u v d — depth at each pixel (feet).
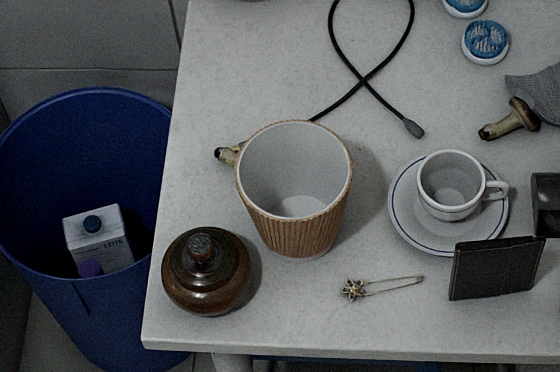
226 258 3.327
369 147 3.701
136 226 6.235
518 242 3.119
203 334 3.413
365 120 3.753
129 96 5.230
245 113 3.800
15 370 5.984
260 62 3.900
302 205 3.598
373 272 3.477
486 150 3.665
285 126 3.343
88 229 5.658
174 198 3.655
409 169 3.601
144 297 5.103
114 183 5.877
